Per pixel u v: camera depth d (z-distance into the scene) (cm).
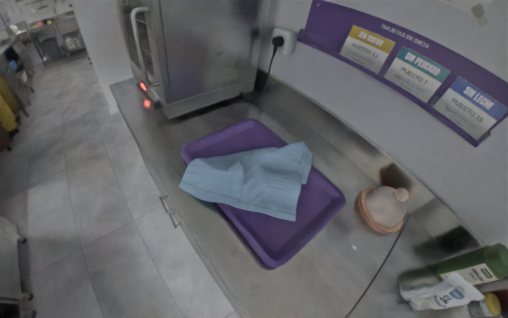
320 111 59.9
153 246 122.1
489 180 26.1
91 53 151.0
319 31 46.9
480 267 24.2
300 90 65.3
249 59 63.1
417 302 28.0
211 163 52.3
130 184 151.2
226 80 64.9
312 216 43.8
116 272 109.6
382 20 32.2
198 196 46.3
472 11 17.7
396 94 38.9
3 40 185.5
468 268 26.8
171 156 55.4
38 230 120.6
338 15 39.9
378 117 45.9
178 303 101.6
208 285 109.0
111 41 154.2
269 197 46.3
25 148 174.3
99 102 227.6
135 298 101.3
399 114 40.4
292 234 41.0
